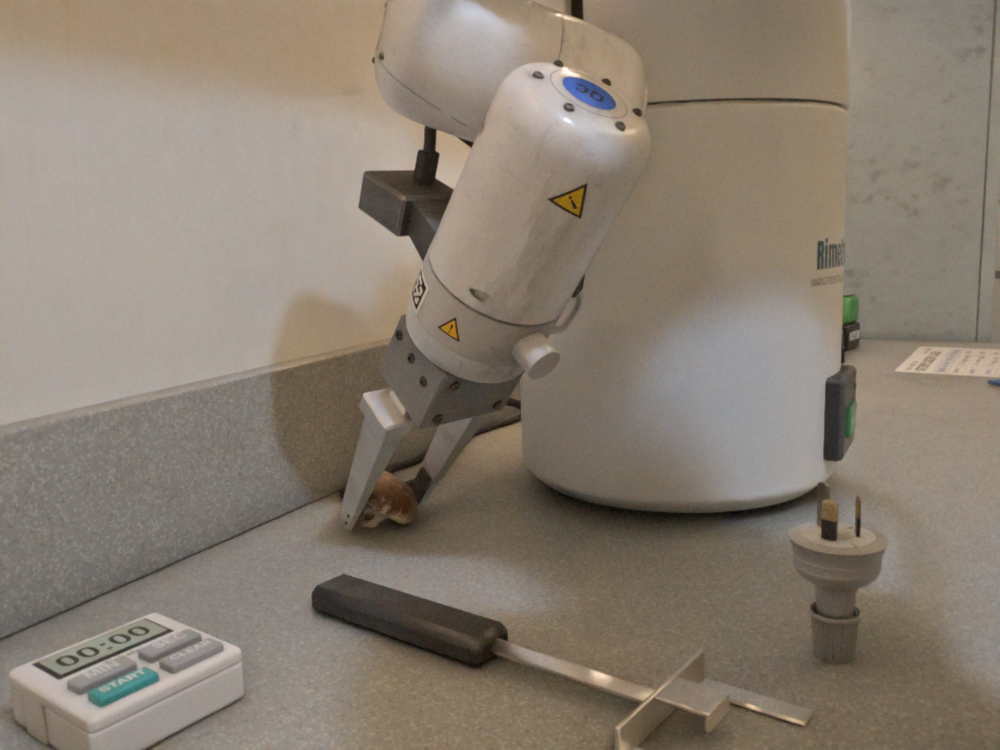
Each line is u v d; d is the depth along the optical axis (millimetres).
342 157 667
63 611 459
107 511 478
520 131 373
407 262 749
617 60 437
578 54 430
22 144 446
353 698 366
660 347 535
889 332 1308
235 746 335
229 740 339
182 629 383
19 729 352
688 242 521
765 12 502
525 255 401
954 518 551
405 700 363
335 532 565
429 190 489
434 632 396
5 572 429
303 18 621
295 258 627
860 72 1270
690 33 501
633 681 371
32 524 440
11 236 443
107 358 496
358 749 330
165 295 529
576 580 477
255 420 573
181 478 522
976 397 894
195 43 539
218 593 477
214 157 557
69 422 456
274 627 434
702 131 510
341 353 650
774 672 375
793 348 544
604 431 559
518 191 384
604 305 545
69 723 325
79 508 463
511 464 709
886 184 1278
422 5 403
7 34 436
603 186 381
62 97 464
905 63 1241
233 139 570
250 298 590
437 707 357
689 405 537
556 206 384
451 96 428
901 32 1237
